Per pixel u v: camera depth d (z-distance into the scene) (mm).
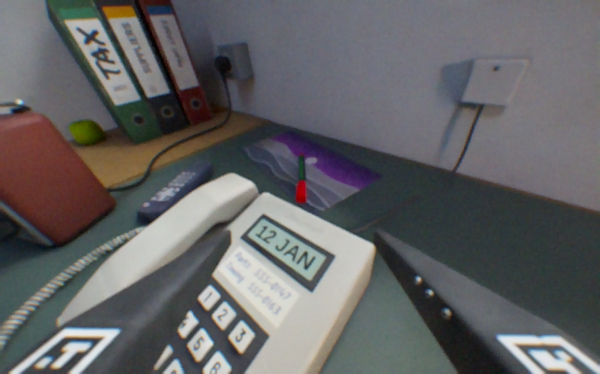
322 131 509
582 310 165
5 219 259
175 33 558
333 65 403
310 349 128
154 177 426
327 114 472
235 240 200
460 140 312
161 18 528
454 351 64
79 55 477
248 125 618
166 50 558
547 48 217
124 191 395
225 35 605
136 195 379
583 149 232
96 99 713
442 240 231
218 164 439
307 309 144
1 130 228
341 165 378
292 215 206
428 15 271
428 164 354
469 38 254
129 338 57
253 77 605
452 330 65
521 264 200
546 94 232
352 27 345
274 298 154
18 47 573
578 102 219
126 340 56
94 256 266
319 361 139
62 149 275
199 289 95
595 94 210
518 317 61
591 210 242
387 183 323
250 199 239
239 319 149
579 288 178
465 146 296
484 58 246
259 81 593
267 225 202
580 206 248
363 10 322
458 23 255
